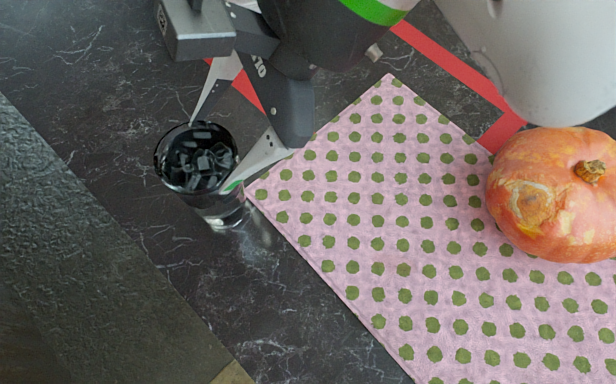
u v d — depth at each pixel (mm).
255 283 569
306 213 603
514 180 523
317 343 539
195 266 579
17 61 716
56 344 1256
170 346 1248
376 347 536
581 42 208
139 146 653
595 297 553
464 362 525
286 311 554
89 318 1282
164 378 1215
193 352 1240
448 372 521
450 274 567
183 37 290
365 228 593
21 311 1274
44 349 1206
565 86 221
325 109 676
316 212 603
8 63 715
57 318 1284
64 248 1367
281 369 528
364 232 591
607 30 204
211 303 560
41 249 1367
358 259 576
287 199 612
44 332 1269
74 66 712
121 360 1236
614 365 523
